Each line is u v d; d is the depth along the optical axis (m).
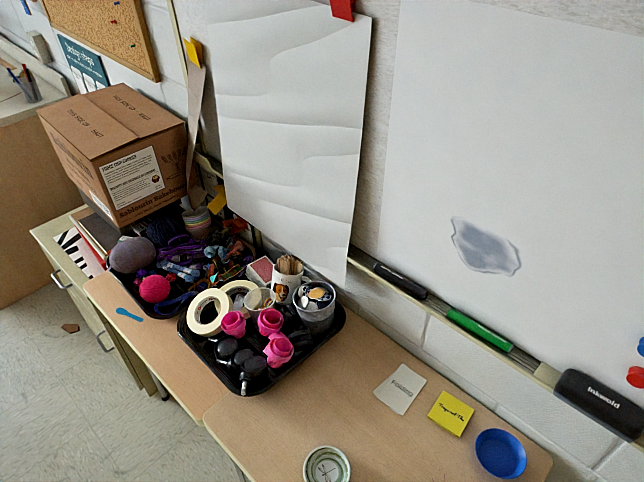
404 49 0.692
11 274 2.159
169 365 1.145
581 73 0.539
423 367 1.095
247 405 1.031
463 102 0.667
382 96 0.769
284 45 0.862
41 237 1.606
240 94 1.033
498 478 0.910
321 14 0.763
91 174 1.235
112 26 1.362
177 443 1.717
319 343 1.083
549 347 0.788
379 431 0.982
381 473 0.920
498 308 0.827
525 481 0.905
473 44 0.613
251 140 1.086
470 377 1.015
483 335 0.850
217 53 1.024
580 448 0.882
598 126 0.555
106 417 1.797
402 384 1.060
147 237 1.448
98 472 1.646
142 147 1.247
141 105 1.376
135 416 1.798
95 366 1.967
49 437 1.744
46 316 2.171
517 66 0.587
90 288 1.339
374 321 1.185
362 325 1.188
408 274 0.962
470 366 0.995
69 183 2.156
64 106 1.372
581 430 0.855
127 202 1.297
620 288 0.641
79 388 1.892
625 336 0.674
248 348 1.146
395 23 0.681
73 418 1.797
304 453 0.951
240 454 0.952
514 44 0.576
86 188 1.387
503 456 0.937
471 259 0.812
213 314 1.255
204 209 1.479
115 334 1.562
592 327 0.706
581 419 0.841
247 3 0.878
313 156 0.952
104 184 1.221
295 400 1.038
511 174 0.671
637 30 0.482
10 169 1.943
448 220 0.804
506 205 0.704
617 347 0.693
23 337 2.085
